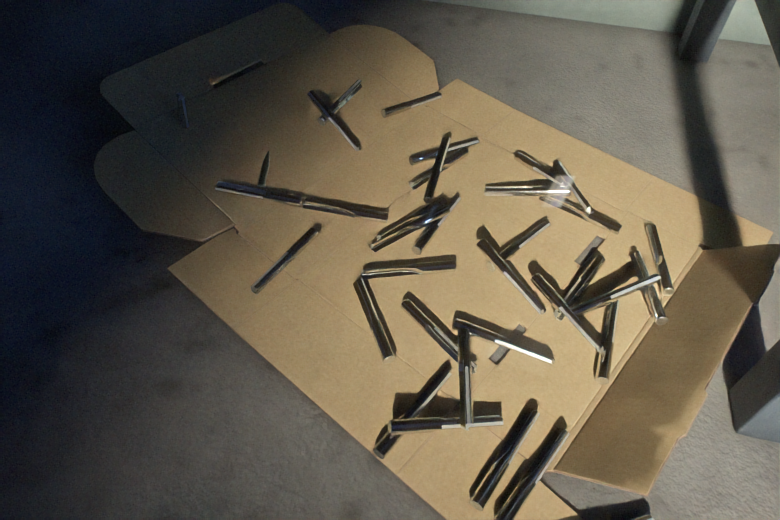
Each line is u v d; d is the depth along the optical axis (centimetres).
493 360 43.0
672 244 51.0
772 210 54.7
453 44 75.4
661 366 39.8
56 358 42.4
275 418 39.5
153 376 41.6
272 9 66.5
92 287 47.0
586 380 41.6
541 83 69.3
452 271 47.7
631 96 67.7
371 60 65.9
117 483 36.4
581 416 39.6
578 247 50.5
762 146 61.6
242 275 46.9
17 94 65.7
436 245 50.1
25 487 36.1
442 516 35.2
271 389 41.0
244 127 56.7
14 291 46.5
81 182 55.7
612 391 40.4
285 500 35.9
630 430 36.1
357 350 42.7
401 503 35.9
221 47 61.6
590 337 42.1
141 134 53.7
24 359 42.3
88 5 81.1
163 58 58.8
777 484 37.1
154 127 54.4
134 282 47.4
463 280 47.6
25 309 45.4
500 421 38.4
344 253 49.1
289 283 46.7
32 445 37.9
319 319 44.5
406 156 58.0
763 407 36.4
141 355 42.7
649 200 54.8
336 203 53.0
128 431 38.7
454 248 49.9
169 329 44.3
